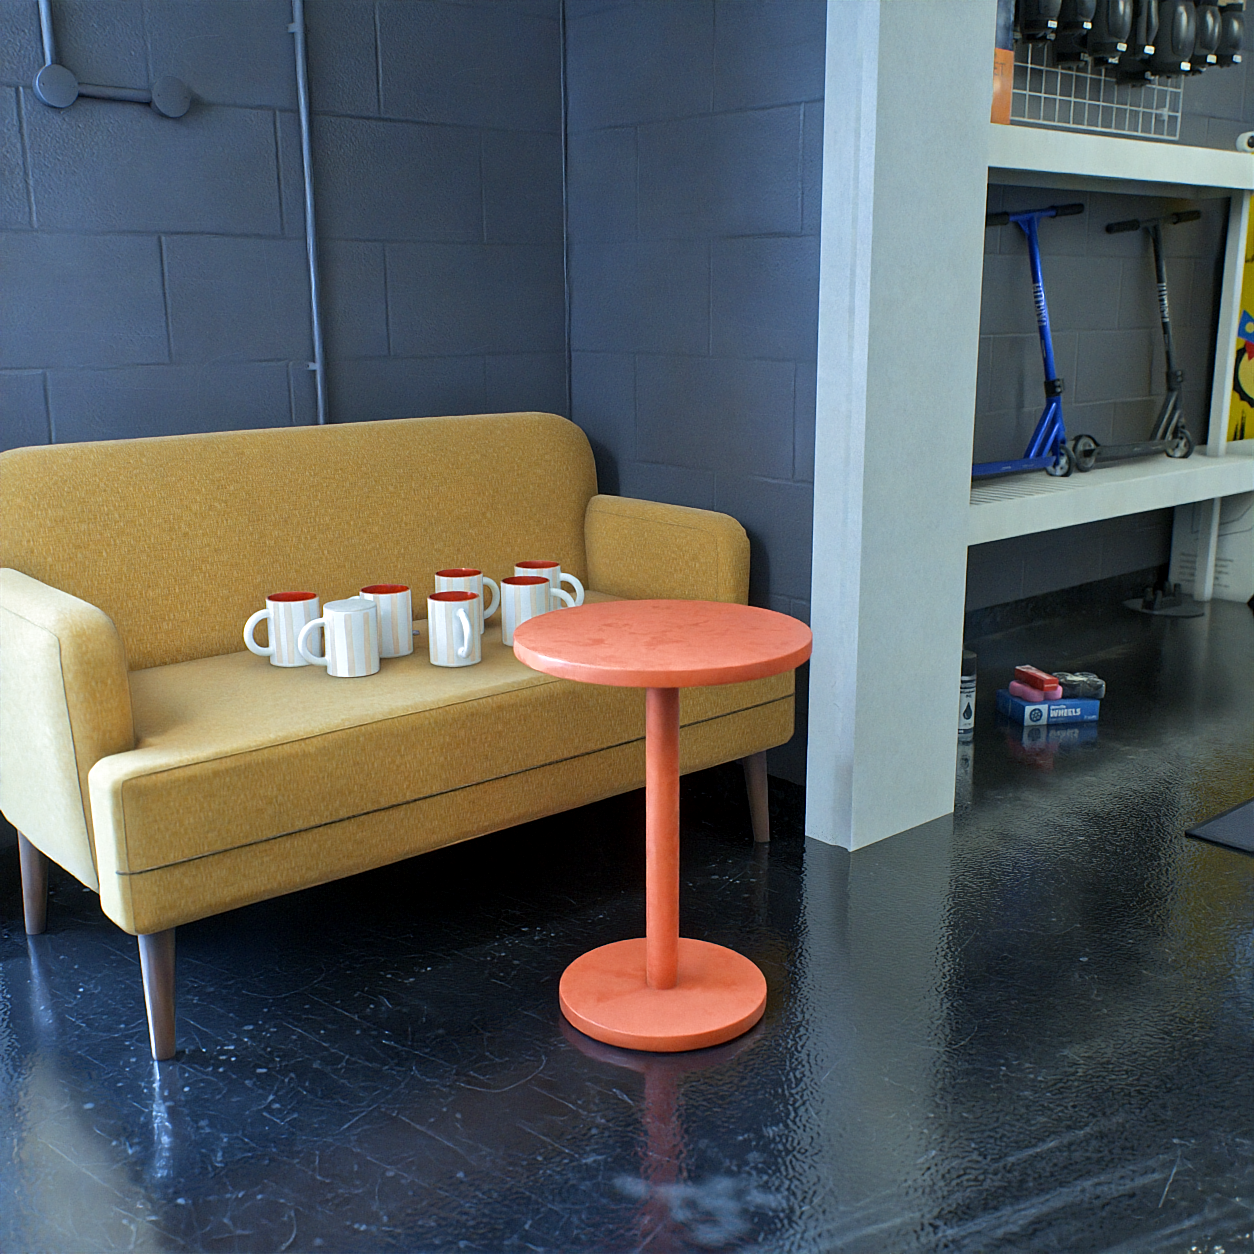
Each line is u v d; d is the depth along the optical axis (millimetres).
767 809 2691
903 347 2494
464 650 2245
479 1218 1607
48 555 2208
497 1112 1814
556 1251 1552
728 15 2579
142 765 1832
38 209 2316
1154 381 4713
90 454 2271
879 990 2126
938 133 2453
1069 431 4432
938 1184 1665
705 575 2652
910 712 2700
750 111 2576
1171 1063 1924
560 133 2966
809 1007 2076
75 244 2364
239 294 2566
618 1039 1961
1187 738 3318
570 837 2729
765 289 2617
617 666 1779
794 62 2480
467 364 2915
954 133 2481
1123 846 2674
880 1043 1976
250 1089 1871
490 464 2742
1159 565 4949
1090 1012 2060
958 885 2501
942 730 2780
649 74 2759
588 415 3070
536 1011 2068
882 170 2375
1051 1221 1599
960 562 2720
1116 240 4414
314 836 1991
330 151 2634
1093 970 2187
